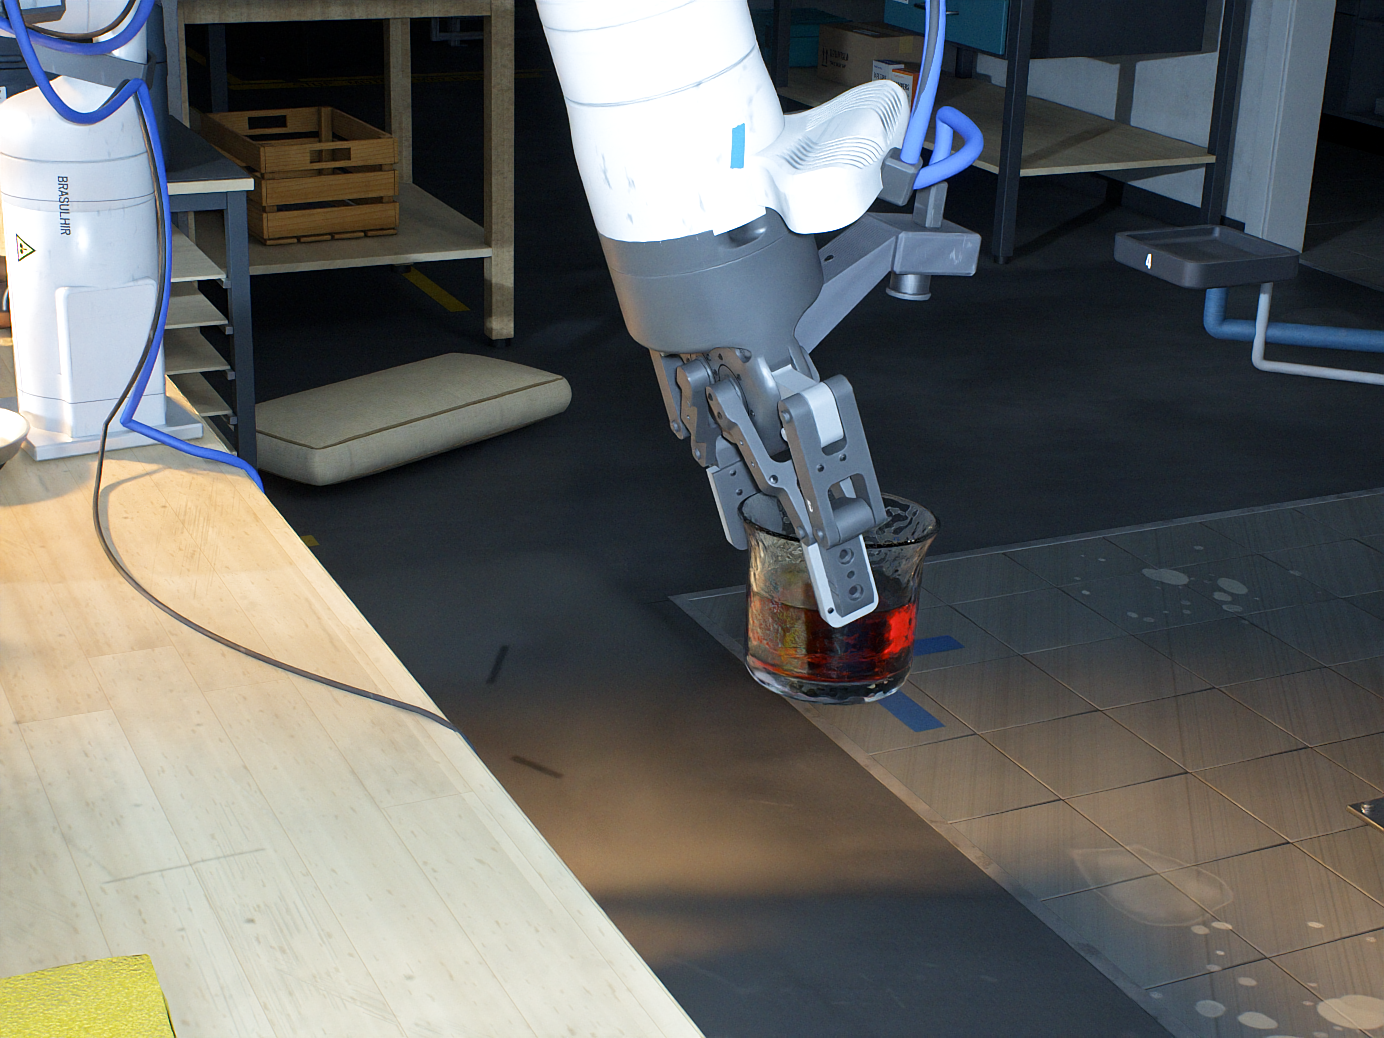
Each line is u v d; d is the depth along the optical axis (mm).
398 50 5035
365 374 4447
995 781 2851
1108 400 4446
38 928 846
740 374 783
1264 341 2700
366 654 1095
